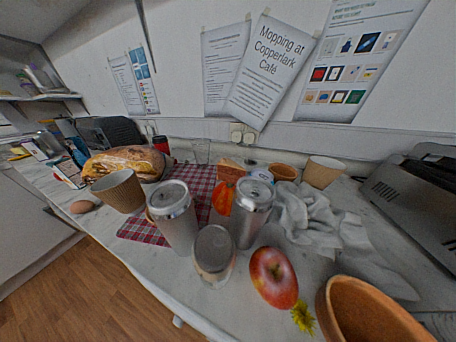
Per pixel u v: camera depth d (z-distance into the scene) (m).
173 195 0.142
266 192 0.149
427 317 0.112
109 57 0.567
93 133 0.609
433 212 0.190
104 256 0.938
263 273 0.139
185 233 0.157
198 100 0.521
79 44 0.591
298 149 0.431
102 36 0.517
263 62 0.345
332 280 0.138
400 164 0.270
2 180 0.611
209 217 0.288
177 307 0.187
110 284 0.783
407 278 0.171
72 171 0.356
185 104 0.557
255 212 0.136
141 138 0.835
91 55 0.602
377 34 0.250
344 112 0.348
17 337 0.573
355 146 0.354
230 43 0.365
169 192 0.145
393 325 0.118
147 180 0.389
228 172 0.387
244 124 0.456
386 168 0.276
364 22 0.248
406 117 0.302
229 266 0.117
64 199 0.344
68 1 0.438
